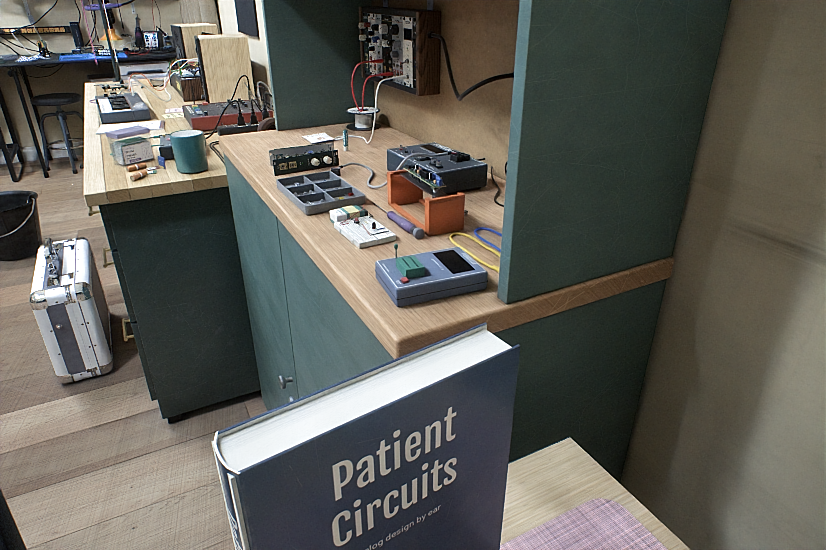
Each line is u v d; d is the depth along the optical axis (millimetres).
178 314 1539
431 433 318
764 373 652
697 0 558
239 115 1764
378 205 882
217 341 1627
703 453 756
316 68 1313
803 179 569
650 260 695
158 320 1520
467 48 1006
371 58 1267
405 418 300
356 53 1342
